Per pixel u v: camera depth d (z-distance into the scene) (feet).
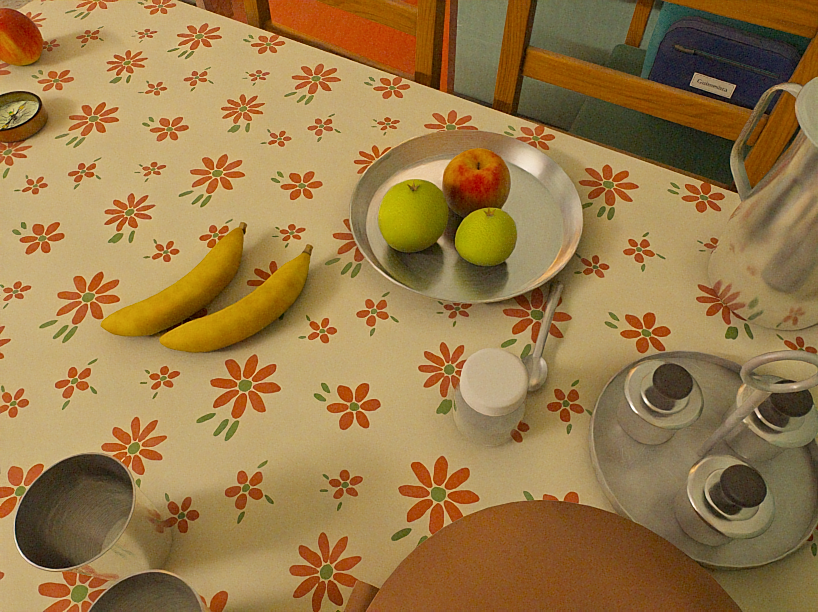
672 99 2.579
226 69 2.702
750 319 1.911
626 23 4.661
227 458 1.714
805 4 2.133
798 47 3.247
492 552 1.184
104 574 1.378
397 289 2.025
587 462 1.689
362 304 1.994
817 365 1.237
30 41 2.646
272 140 2.440
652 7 4.206
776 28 2.225
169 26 2.894
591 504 1.625
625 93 2.660
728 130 2.553
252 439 1.744
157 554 1.504
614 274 2.042
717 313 1.950
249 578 1.540
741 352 1.870
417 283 2.029
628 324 1.933
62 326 1.969
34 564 1.244
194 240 2.159
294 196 2.268
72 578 1.548
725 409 1.754
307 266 2.013
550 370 1.848
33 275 2.086
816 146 1.442
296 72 2.681
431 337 1.920
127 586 1.246
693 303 1.972
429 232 1.961
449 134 2.341
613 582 1.135
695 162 3.678
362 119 2.500
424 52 3.023
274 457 1.713
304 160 2.373
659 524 1.581
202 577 1.543
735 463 1.502
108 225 2.206
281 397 1.815
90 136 2.473
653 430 1.619
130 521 1.306
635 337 1.906
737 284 1.864
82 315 1.991
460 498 1.641
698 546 1.549
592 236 2.135
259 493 1.658
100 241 2.164
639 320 1.940
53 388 1.846
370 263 1.991
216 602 1.511
